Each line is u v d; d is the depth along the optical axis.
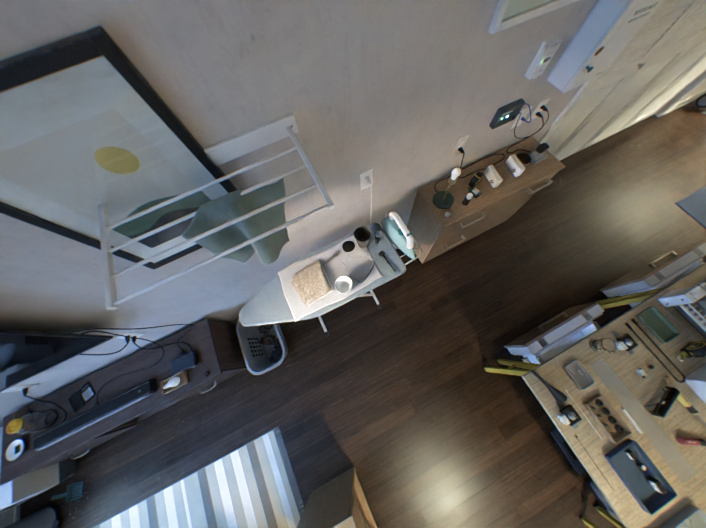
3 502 1.375
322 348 1.913
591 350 1.075
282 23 0.527
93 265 0.844
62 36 0.407
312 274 1.188
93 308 1.036
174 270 1.072
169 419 1.798
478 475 1.561
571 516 1.458
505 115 1.173
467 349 1.841
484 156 1.513
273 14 0.508
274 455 1.669
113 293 0.564
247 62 0.558
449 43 0.750
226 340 1.710
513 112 1.183
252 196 0.681
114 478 1.682
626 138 2.469
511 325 1.883
